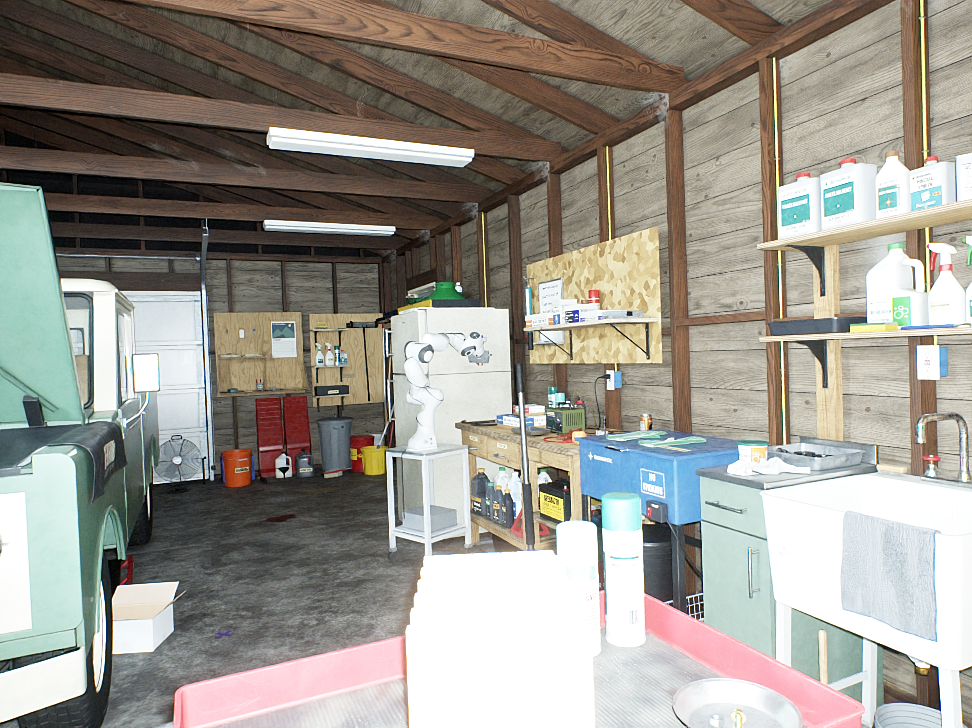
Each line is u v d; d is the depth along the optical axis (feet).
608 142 12.324
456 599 2.481
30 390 8.183
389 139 12.707
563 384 14.502
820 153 8.508
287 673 2.941
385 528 16.408
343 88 14.366
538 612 2.338
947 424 7.207
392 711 2.858
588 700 2.148
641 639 3.417
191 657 9.577
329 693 3.019
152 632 9.818
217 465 24.634
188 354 23.875
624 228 12.402
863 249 8.020
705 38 10.053
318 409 25.867
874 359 7.949
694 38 10.111
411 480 15.572
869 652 7.241
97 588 6.775
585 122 12.638
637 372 12.221
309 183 15.942
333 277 26.212
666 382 11.480
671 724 2.683
